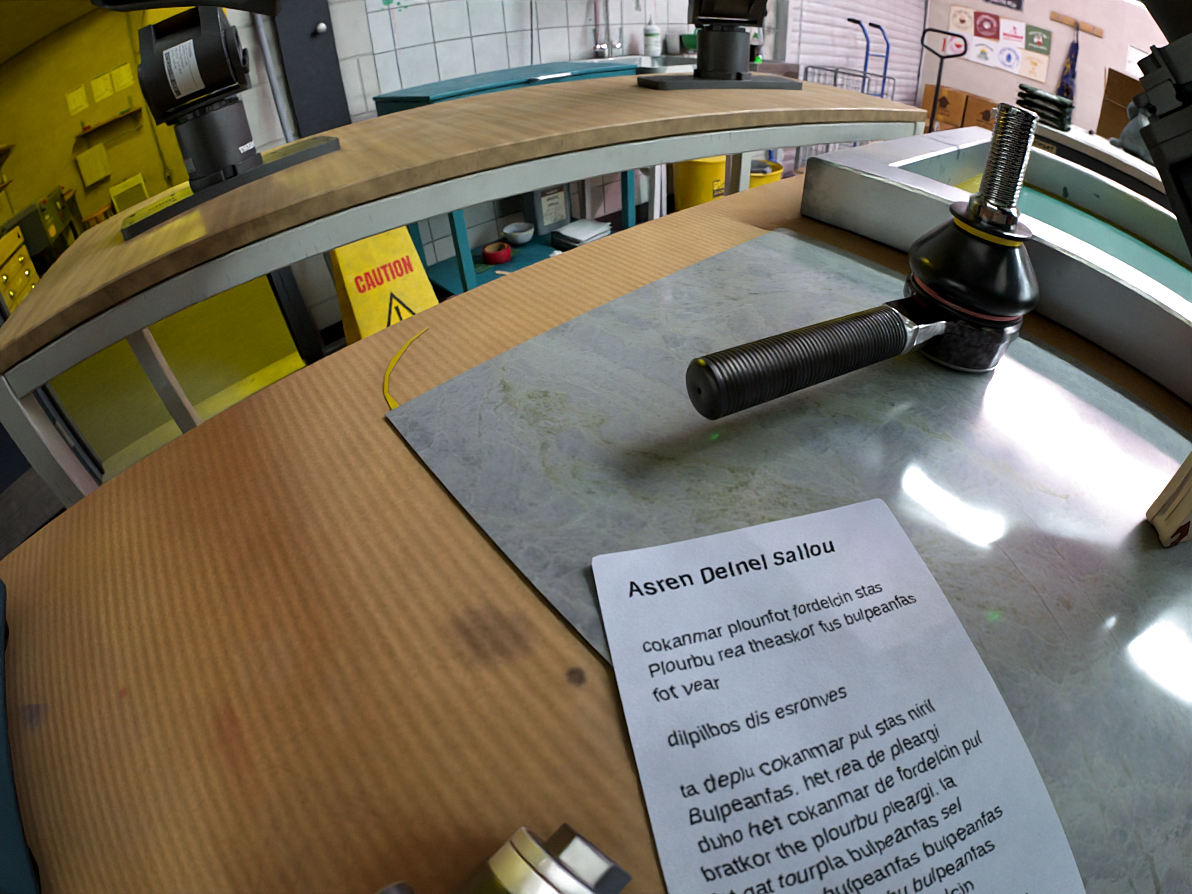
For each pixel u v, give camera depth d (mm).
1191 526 103
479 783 90
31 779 70
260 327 2101
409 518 139
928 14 3331
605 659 108
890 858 72
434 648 112
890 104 516
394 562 129
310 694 102
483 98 531
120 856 65
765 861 76
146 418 1671
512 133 346
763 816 82
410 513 141
